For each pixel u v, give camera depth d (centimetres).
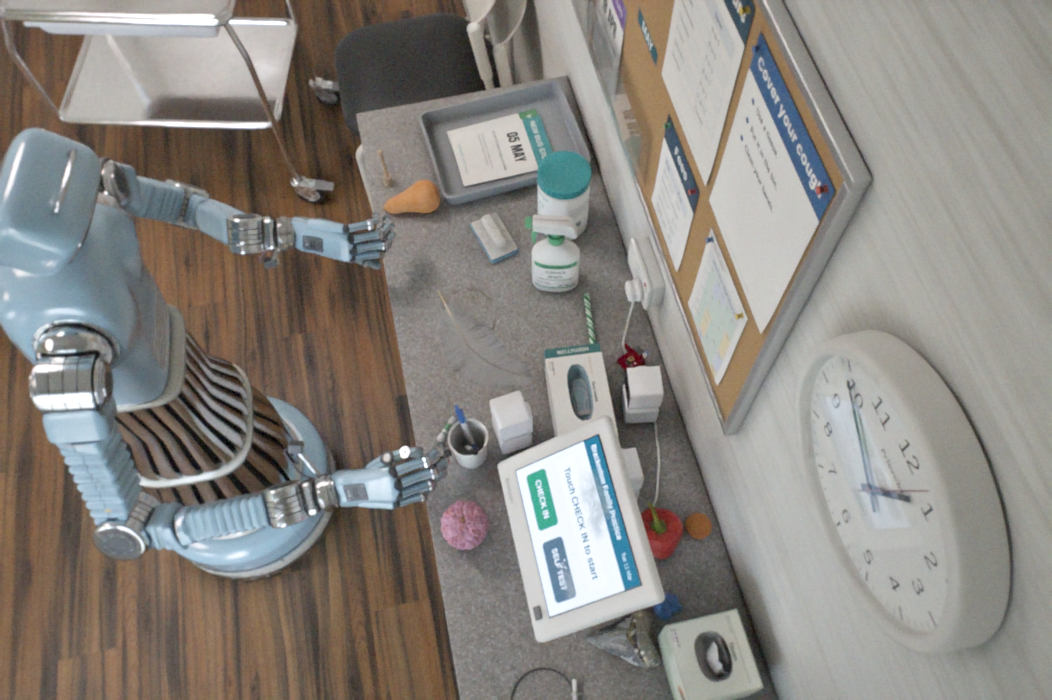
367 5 345.6
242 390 200.2
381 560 244.3
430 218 188.5
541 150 195.5
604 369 161.6
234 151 313.0
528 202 190.0
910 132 72.6
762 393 119.9
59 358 136.9
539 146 196.0
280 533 224.9
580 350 163.5
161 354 163.9
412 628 235.7
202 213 178.5
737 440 135.4
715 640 136.0
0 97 326.0
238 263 291.0
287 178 307.0
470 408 167.6
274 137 315.7
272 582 242.1
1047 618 68.6
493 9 247.8
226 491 203.4
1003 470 69.8
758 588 141.2
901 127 73.8
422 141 198.3
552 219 161.9
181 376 170.1
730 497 145.8
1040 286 61.2
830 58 83.1
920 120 71.0
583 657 146.4
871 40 75.7
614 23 149.7
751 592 145.6
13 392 270.5
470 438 158.2
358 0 347.0
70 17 236.6
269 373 271.9
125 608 239.8
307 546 238.8
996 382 68.2
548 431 165.1
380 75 252.4
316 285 286.5
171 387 168.5
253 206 301.7
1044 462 64.8
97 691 230.3
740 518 142.7
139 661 233.5
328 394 268.2
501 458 162.8
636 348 171.4
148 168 310.0
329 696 228.4
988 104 62.7
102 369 138.4
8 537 249.7
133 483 152.8
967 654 81.5
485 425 165.9
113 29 245.1
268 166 309.6
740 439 133.8
